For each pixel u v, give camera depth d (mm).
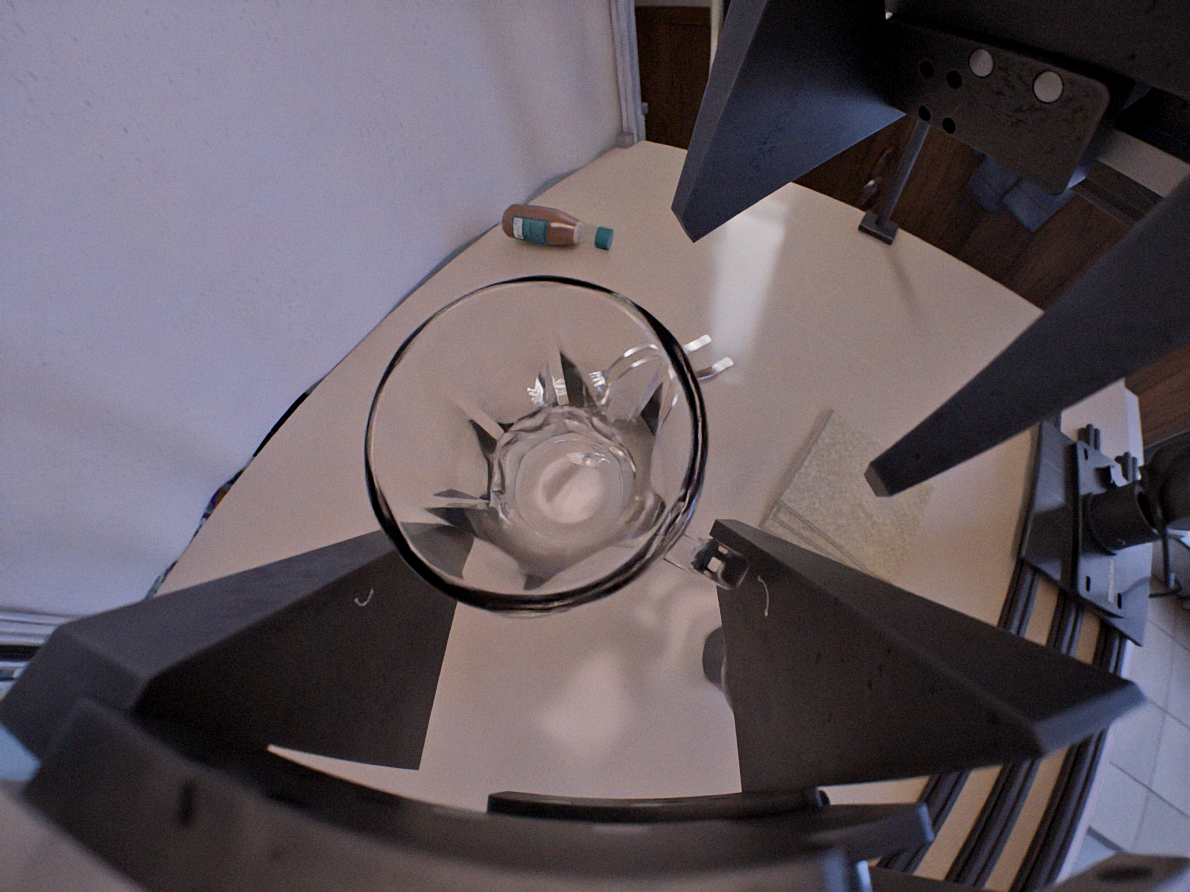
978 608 241
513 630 312
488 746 266
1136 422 264
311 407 472
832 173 843
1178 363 405
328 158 342
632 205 560
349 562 55
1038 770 161
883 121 71
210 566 383
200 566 385
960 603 248
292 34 227
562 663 294
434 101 382
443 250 559
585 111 571
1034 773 152
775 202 526
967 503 285
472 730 274
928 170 646
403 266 515
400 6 271
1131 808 414
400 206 456
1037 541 230
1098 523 201
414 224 491
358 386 472
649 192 574
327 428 449
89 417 250
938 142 581
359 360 495
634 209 554
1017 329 358
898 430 334
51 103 118
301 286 399
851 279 433
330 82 286
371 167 389
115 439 285
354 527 379
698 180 82
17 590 216
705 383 394
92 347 232
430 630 80
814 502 316
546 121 544
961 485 294
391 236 471
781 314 421
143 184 202
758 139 74
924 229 763
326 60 267
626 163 634
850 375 371
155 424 317
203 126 219
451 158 458
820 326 405
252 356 398
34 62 97
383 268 489
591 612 311
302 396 1057
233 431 418
